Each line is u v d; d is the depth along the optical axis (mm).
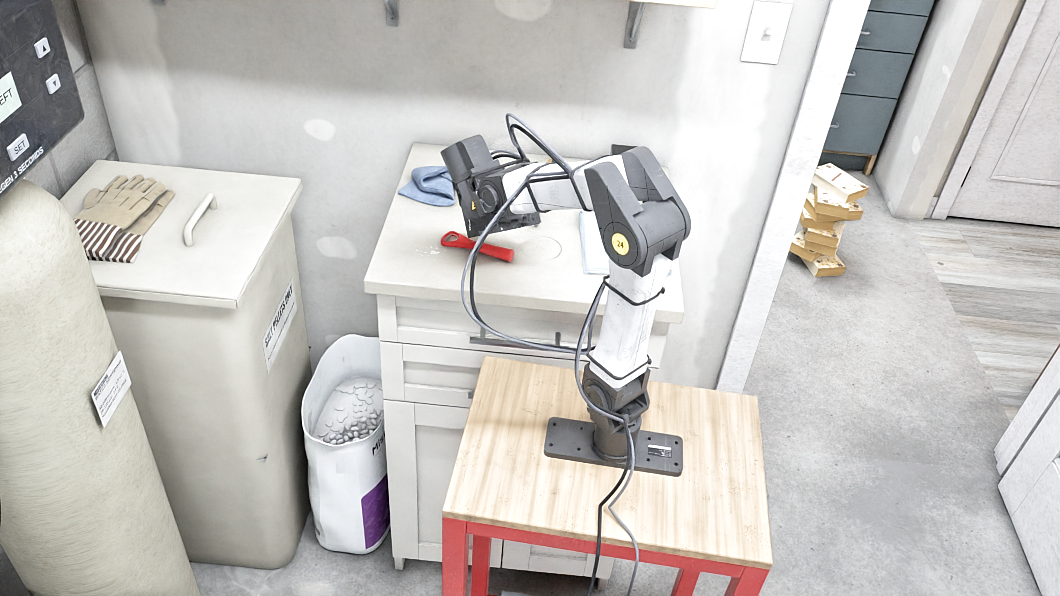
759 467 1203
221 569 1927
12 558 1296
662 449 1203
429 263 1412
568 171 988
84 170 1672
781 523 2140
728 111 1637
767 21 1514
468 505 1116
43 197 1060
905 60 3224
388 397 1560
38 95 953
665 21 1532
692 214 1793
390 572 1954
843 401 2500
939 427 2444
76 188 1602
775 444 2348
